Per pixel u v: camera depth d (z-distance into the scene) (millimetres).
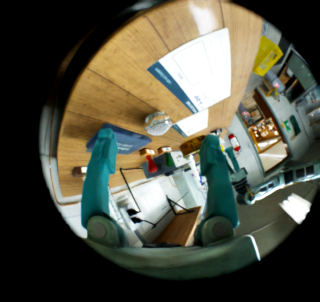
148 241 286
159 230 387
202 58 71
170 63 67
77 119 64
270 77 1218
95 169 54
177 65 71
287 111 1659
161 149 295
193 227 368
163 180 694
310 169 186
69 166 128
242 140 2047
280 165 1617
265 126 6470
